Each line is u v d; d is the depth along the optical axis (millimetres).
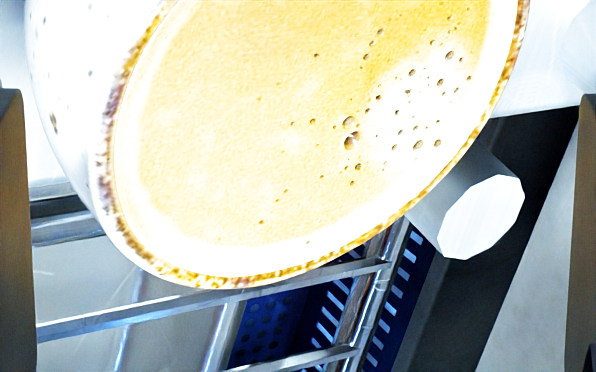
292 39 188
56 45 184
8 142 129
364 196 213
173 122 185
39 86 191
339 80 197
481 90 213
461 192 358
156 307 355
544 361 381
